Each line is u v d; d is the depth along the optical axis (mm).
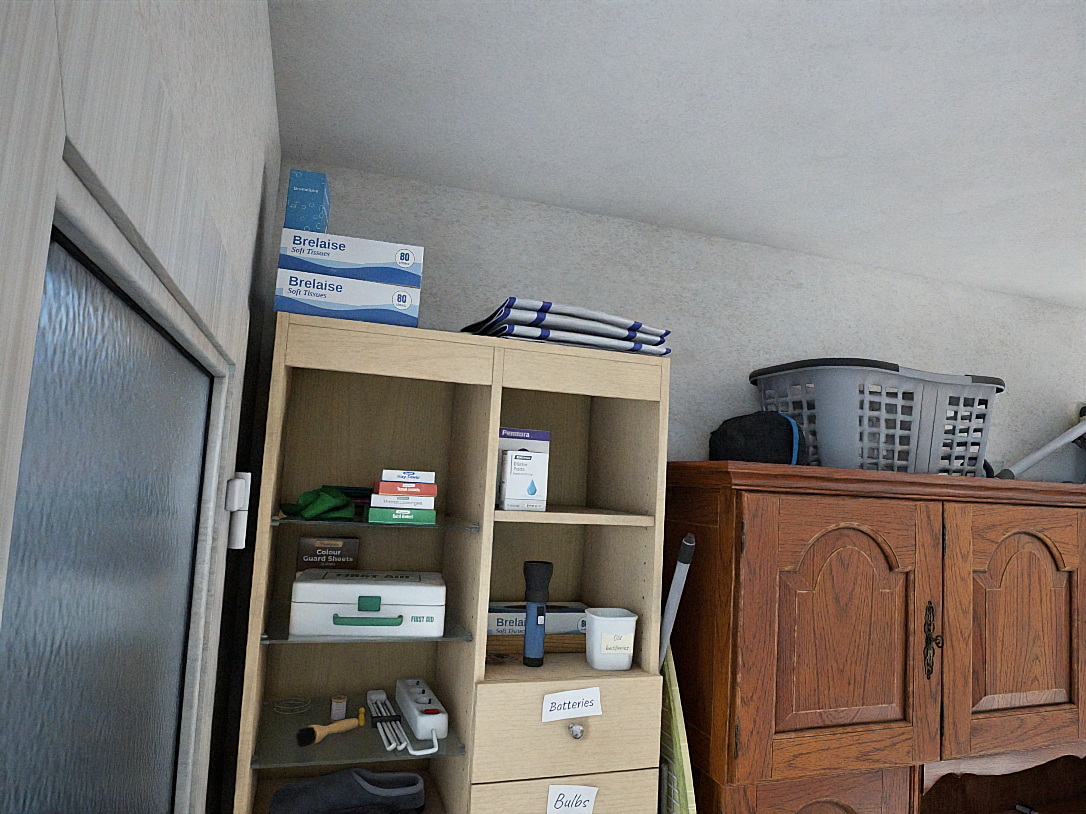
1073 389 2197
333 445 1439
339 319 1126
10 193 208
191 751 764
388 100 1219
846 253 1866
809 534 1349
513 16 976
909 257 1866
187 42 523
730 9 935
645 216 1692
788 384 1572
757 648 1291
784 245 1835
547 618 1368
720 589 1346
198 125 597
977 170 1346
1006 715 1483
